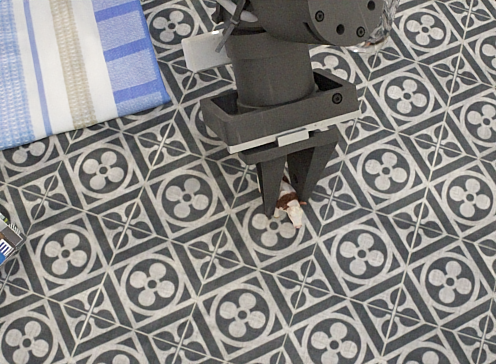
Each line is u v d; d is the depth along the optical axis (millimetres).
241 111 583
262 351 629
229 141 559
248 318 640
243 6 509
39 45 735
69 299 641
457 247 673
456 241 675
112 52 728
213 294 648
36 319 633
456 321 644
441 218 684
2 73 717
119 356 623
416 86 742
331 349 631
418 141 717
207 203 683
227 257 663
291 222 678
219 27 764
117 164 696
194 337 632
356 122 723
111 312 638
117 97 709
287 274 658
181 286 650
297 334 636
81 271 652
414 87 742
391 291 654
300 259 664
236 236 671
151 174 693
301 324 640
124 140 707
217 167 698
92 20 742
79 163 695
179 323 637
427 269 664
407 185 697
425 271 663
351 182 696
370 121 724
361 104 731
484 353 633
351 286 655
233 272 657
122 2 749
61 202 679
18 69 720
